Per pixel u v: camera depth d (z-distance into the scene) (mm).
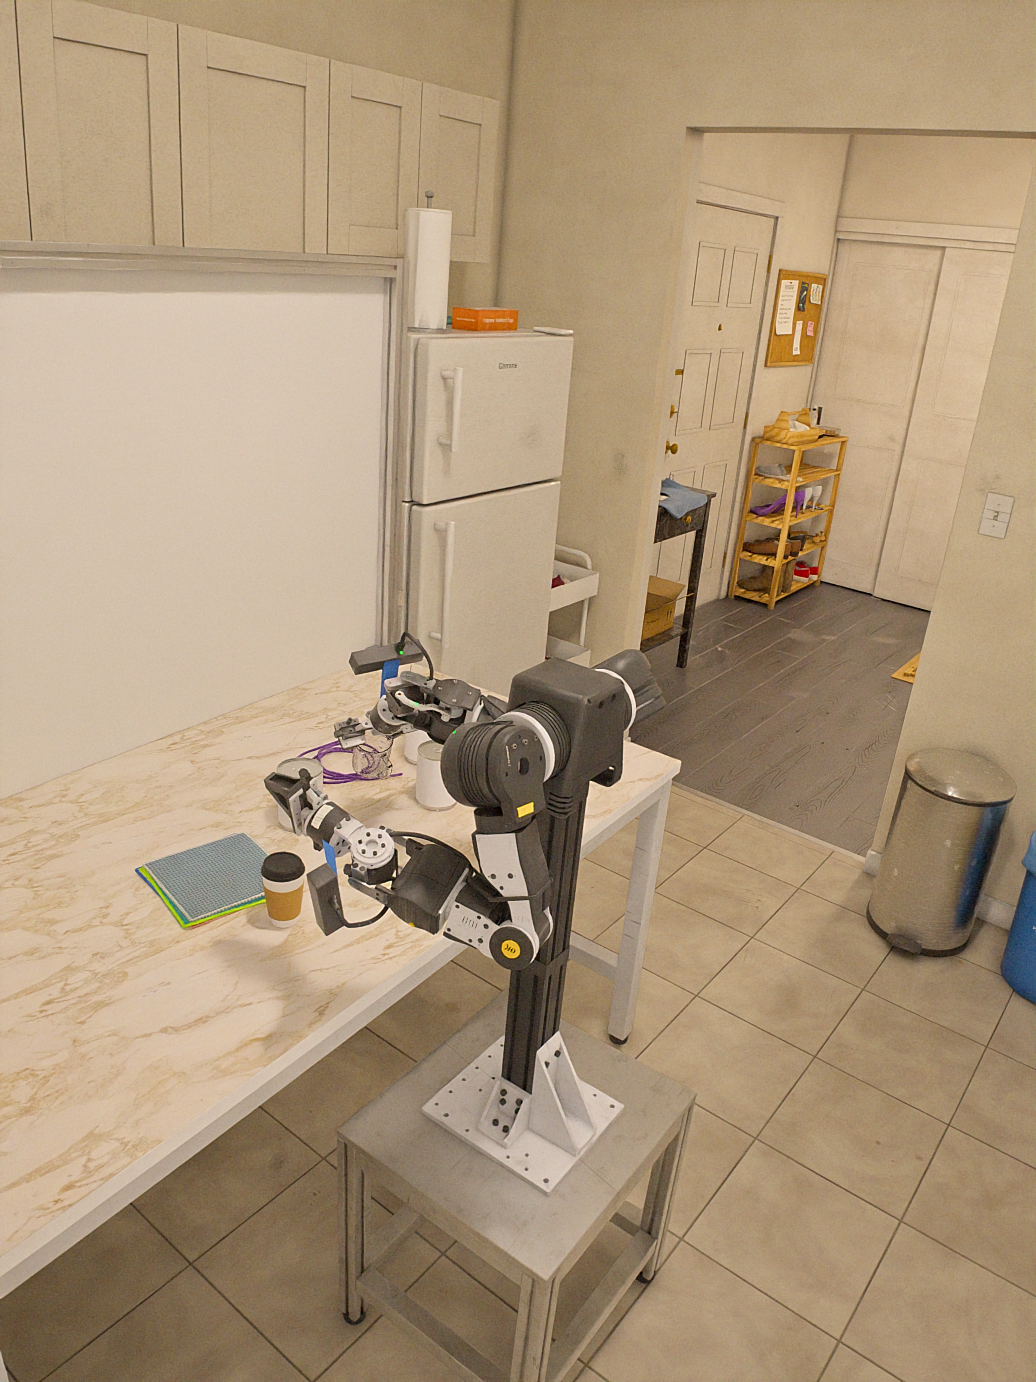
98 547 1805
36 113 1808
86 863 1630
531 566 2953
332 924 1269
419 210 2366
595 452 3405
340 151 2379
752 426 5392
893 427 5682
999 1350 1729
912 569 5806
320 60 2253
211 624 2076
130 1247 1812
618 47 2948
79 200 1933
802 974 2699
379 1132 1538
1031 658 2706
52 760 1855
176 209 2095
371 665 1605
